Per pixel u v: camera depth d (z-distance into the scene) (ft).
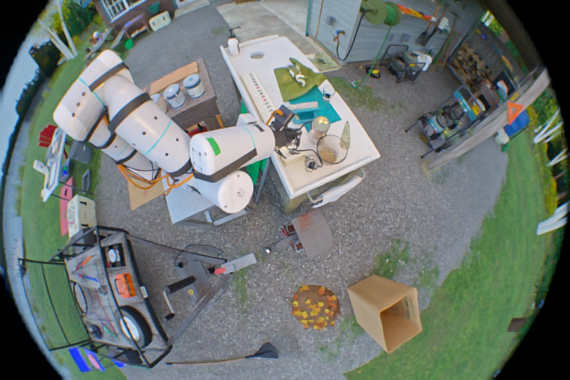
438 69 7.778
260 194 4.824
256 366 3.713
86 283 2.999
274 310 4.365
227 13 9.221
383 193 5.314
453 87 7.321
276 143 1.538
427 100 6.651
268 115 2.654
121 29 8.970
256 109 2.724
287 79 2.895
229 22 8.623
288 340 3.924
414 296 2.657
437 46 6.284
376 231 4.974
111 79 0.661
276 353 3.752
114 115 0.759
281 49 3.222
